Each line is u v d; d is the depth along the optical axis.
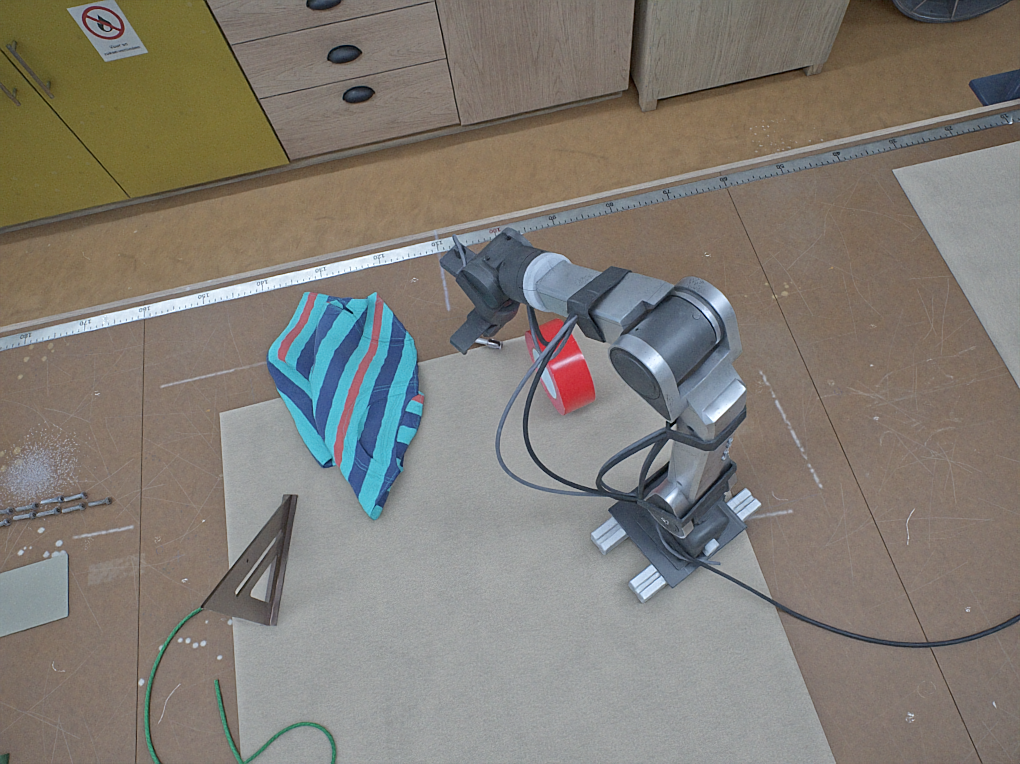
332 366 1.049
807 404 1.015
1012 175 1.154
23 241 2.431
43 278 2.356
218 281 1.186
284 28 1.947
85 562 0.995
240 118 2.175
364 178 2.436
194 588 0.968
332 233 2.345
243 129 2.213
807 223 1.146
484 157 2.436
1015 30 2.501
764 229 1.147
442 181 2.405
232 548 0.987
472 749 0.858
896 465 0.968
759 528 0.945
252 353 1.120
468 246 1.177
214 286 1.181
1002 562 0.904
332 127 2.281
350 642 0.922
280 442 1.050
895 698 0.848
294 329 1.110
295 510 1.003
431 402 1.059
